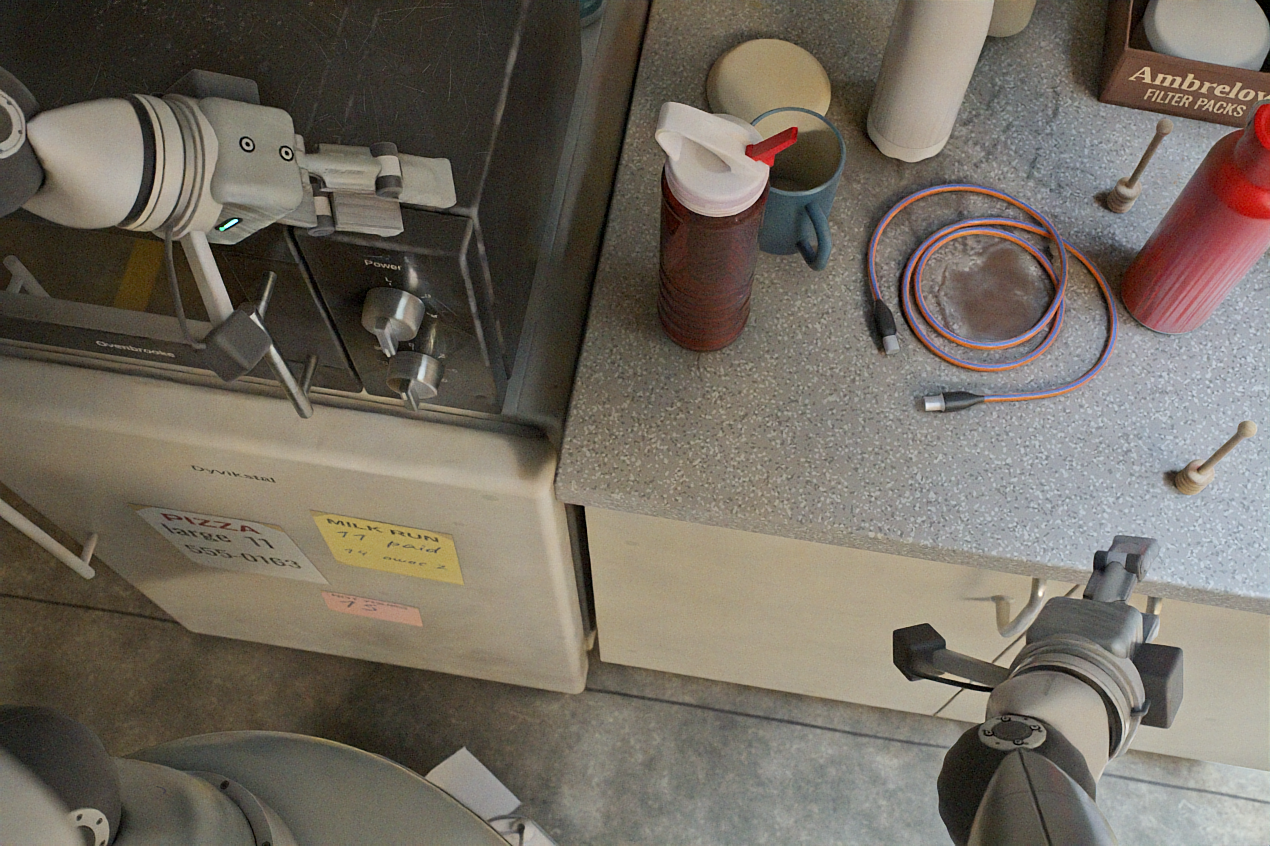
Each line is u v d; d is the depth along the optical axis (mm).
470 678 1861
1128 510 1005
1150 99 1128
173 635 1877
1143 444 1026
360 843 860
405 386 970
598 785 1808
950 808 612
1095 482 1014
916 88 1023
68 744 691
